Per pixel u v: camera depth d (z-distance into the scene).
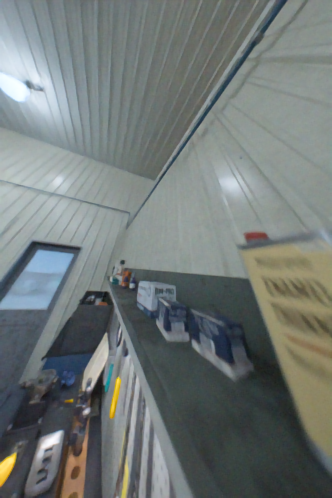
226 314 0.272
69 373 0.988
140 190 4.191
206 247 0.449
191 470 0.086
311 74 0.307
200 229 0.506
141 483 0.333
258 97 0.446
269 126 0.365
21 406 0.703
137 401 0.461
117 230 3.055
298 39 0.371
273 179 0.296
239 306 0.254
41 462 0.558
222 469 0.080
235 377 0.154
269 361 0.192
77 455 0.511
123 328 0.355
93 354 1.159
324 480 0.080
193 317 0.229
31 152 3.298
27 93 2.338
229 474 0.078
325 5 0.329
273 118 0.365
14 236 2.202
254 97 0.465
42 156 3.378
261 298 0.144
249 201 0.349
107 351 0.938
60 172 3.323
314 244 0.115
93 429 0.692
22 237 2.243
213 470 0.079
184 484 0.098
